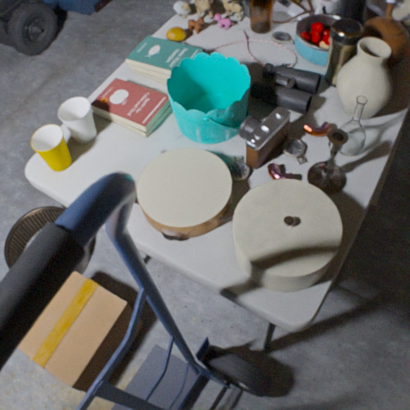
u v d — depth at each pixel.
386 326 1.439
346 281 1.543
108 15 2.549
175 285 1.592
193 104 1.041
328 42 1.038
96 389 0.556
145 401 0.812
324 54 1.036
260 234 0.751
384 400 1.305
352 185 0.891
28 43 2.273
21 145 2.026
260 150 0.880
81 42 2.421
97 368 1.286
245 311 1.519
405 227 1.633
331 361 1.397
